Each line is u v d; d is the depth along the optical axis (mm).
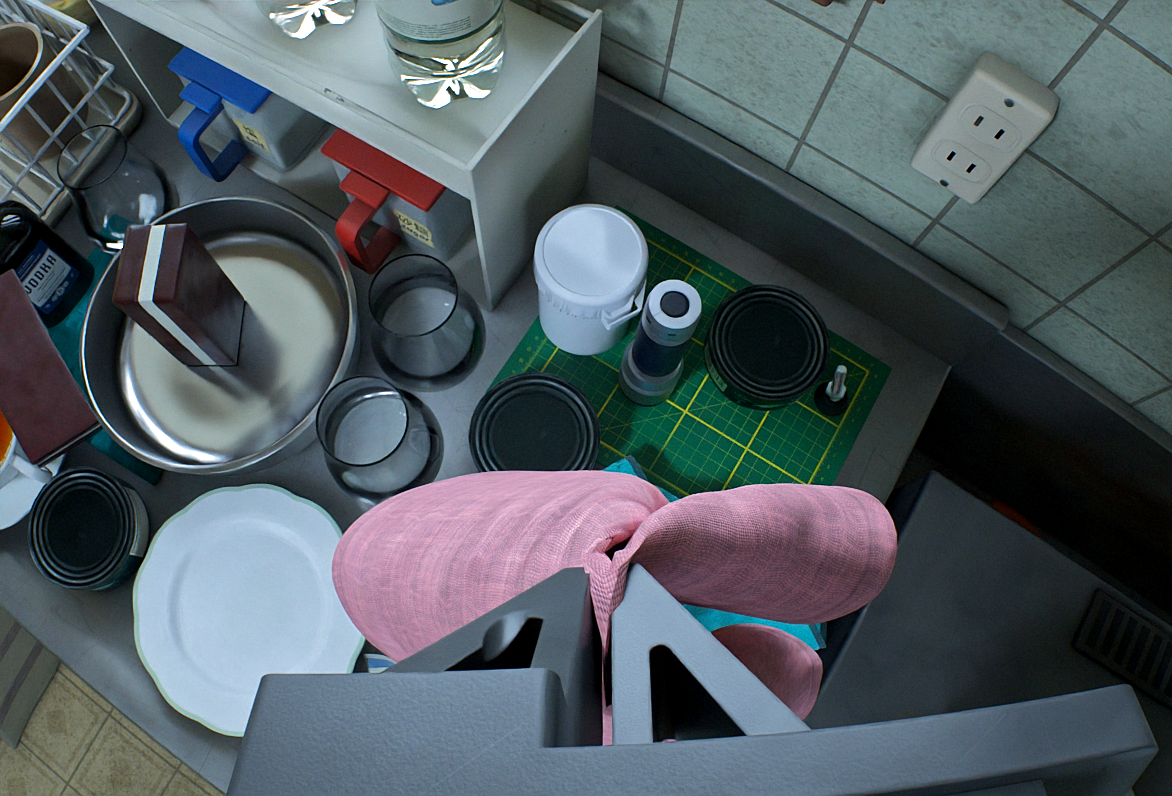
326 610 533
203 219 571
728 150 554
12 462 503
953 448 733
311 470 569
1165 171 361
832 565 169
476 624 108
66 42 582
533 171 503
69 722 1232
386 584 250
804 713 247
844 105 468
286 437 516
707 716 109
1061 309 504
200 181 625
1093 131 372
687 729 119
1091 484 637
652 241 624
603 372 595
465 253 611
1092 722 67
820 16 418
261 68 462
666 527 133
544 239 509
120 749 1228
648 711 103
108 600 537
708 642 111
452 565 207
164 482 561
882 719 542
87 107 606
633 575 123
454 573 203
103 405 523
